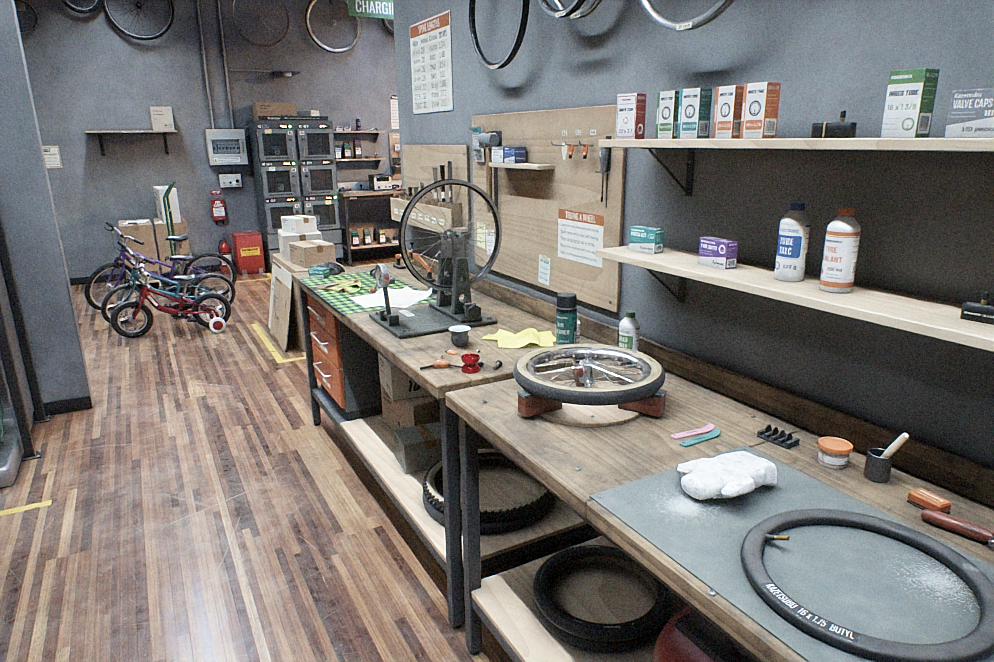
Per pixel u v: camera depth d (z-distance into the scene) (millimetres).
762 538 1085
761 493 1258
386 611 2197
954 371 1249
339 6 7978
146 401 4004
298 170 7778
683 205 1805
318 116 7742
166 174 7514
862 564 1045
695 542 1108
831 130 1322
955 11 1157
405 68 3363
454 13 2809
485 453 2655
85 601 2255
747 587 995
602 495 1258
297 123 7643
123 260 6060
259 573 2397
